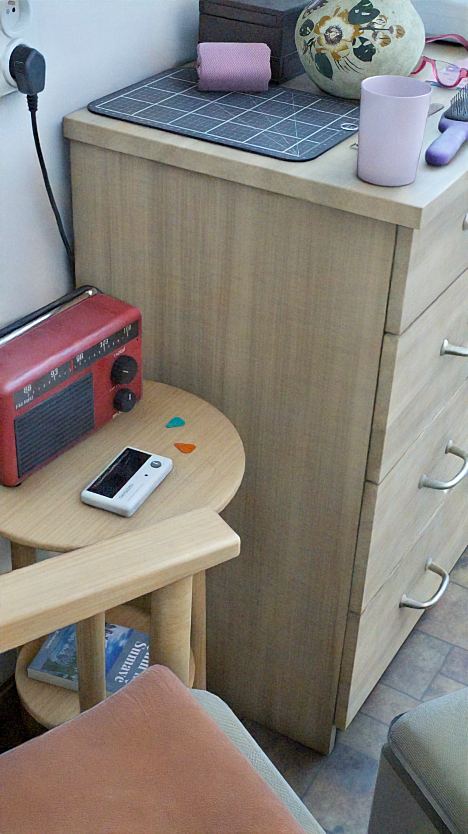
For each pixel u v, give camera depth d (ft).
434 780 3.747
